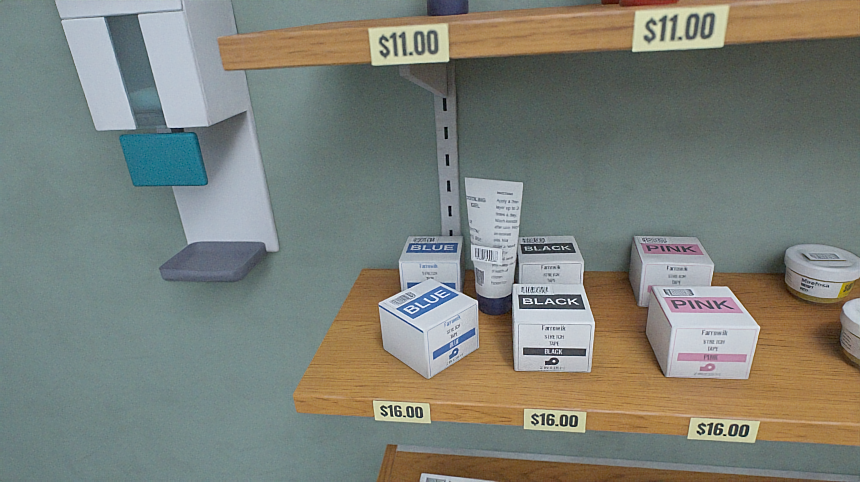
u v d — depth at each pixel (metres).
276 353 0.792
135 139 0.562
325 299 0.738
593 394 0.446
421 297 0.505
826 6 0.291
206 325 0.790
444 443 0.818
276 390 0.824
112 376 0.865
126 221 0.733
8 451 0.990
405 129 0.620
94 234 0.751
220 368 0.822
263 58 0.349
